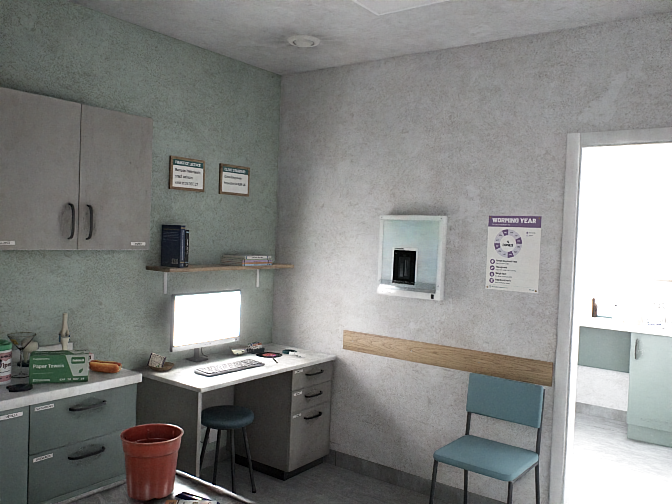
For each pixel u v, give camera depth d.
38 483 2.437
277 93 4.333
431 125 3.642
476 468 2.929
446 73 3.582
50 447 2.470
